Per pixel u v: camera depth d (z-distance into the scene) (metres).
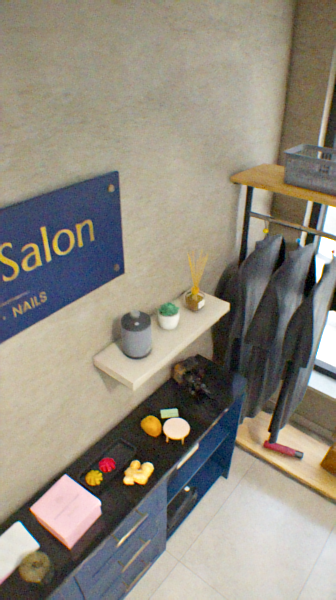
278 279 1.654
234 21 1.277
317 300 1.611
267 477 2.380
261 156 1.810
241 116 1.545
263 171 1.676
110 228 1.154
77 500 1.273
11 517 1.308
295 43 1.641
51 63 0.839
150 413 1.707
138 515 1.456
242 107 1.525
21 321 1.021
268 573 1.904
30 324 1.049
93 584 1.365
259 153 1.783
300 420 2.695
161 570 1.934
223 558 1.979
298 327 1.611
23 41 0.769
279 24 1.506
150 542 1.688
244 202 1.845
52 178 0.970
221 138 1.492
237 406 1.977
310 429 2.669
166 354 1.380
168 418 1.683
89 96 0.956
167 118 1.212
